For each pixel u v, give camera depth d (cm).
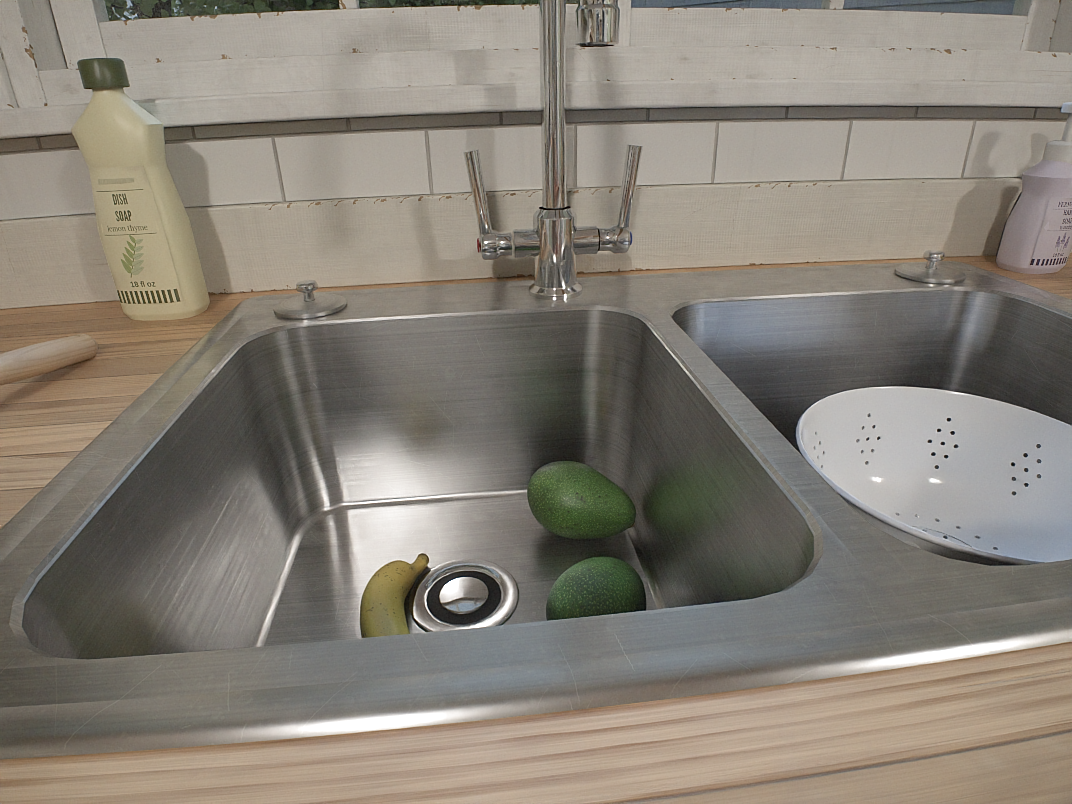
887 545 25.8
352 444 59.6
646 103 59.3
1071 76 65.4
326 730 18.9
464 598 49.6
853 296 59.1
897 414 55.5
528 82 60.6
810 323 59.7
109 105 49.6
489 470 62.3
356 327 55.2
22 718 18.9
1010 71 64.6
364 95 56.5
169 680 20.5
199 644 37.9
